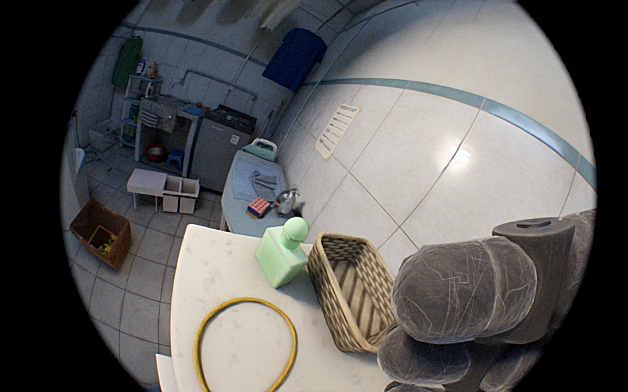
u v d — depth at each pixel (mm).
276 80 1299
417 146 394
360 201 518
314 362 131
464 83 283
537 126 112
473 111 261
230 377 67
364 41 835
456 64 299
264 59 1418
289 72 1286
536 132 117
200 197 1416
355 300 263
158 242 741
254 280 201
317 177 775
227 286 166
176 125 1115
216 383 51
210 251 190
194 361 57
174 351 52
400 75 502
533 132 125
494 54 172
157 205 933
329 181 687
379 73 612
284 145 1415
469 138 271
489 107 222
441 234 291
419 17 431
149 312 347
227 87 1443
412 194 378
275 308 177
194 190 1269
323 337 173
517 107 156
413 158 398
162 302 473
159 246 729
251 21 1007
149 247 649
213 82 1317
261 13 804
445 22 304
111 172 579
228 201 594
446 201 300
